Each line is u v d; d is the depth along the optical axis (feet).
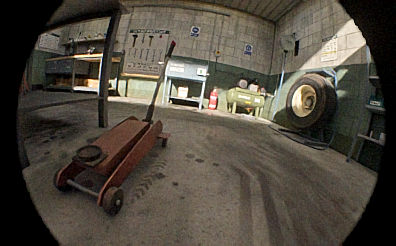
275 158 2.424
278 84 8.385
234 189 1.391
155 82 9.329
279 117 8.001
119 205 0.837
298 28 5.889
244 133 4.090
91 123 2.568
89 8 1.611
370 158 2.143
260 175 1.735
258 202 1.197
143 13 7.805
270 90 9.404
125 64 8.726
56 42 6.342
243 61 9.272
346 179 1.622
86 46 7.743
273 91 8.979
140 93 9.456
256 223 0.925
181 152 2.124
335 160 2.633
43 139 1.322
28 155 0.866
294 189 1.429
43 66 5.876
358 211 0.804
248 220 0.960
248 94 8.381
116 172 0.929
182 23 8.290
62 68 6.312
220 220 0.949
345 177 1.700
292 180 1.649
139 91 9.412
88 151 0.869
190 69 7.552
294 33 6.210
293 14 6.088
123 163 1.045
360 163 2.494
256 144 3.159
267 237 0.773
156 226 0.797
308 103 4.572
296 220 0.918
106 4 1.630
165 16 8.038
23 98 1.050
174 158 1.891
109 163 0.927
